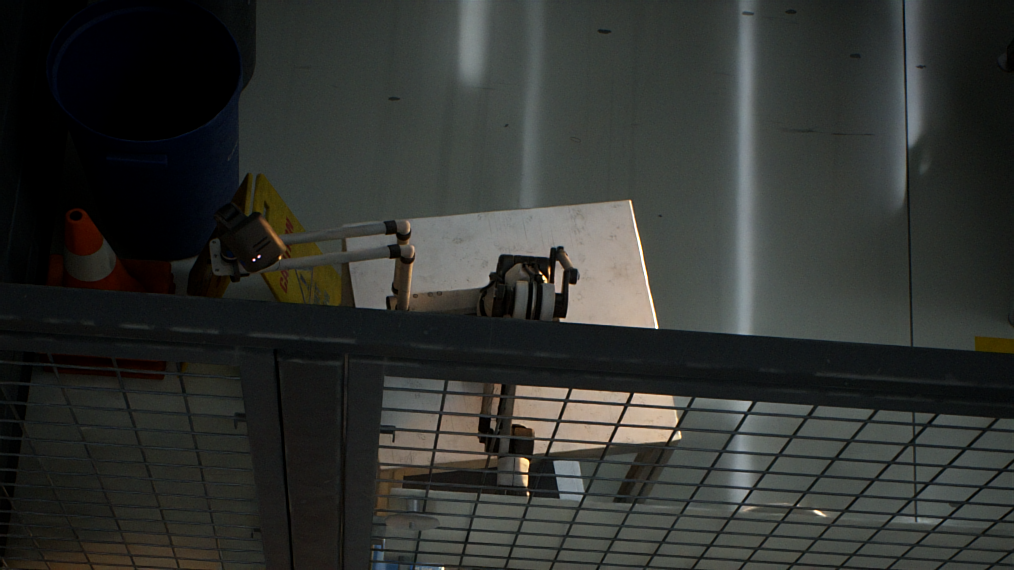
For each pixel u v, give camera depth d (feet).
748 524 6.239
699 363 4.517
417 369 4.670
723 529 6.047
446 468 5.542
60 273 12.873
